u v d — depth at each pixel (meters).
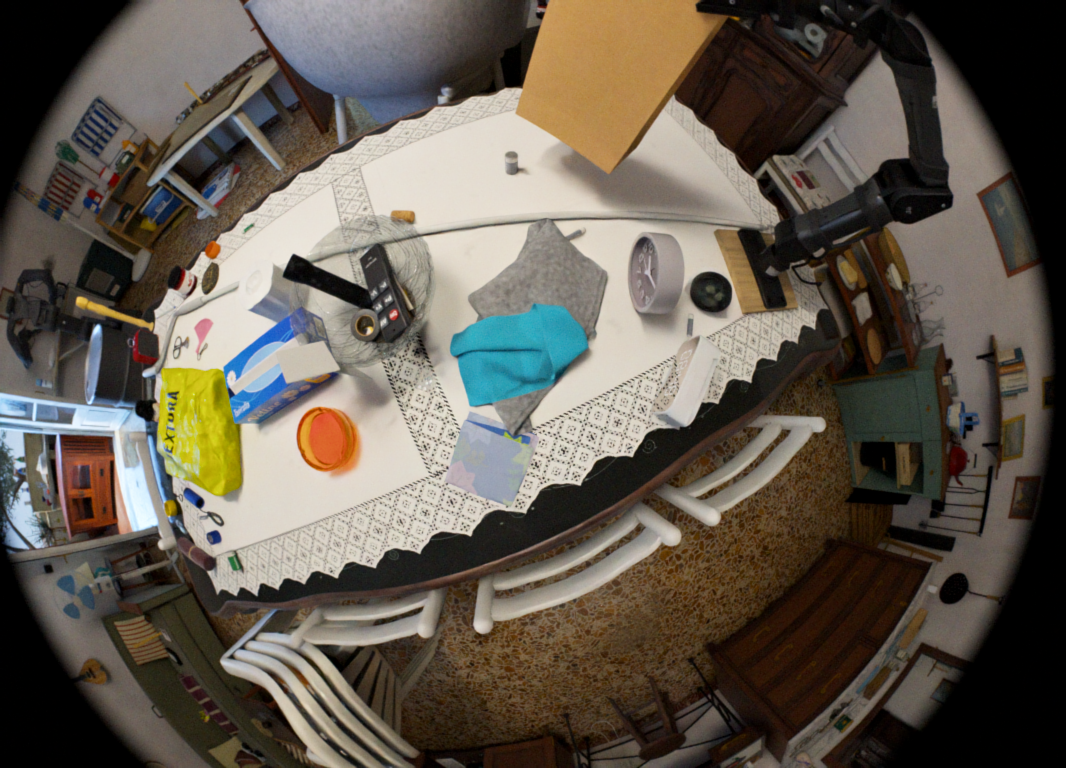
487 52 0.729
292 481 0.467
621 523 0.595
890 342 0.912
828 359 0.524
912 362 0.591
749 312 0.499
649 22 0.165
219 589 0.419
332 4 0.305
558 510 0.468
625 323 0.507
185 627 0.764
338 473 0.472
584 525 0.463
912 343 0.623
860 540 1.050
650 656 1.108
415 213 0.535
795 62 0.488
